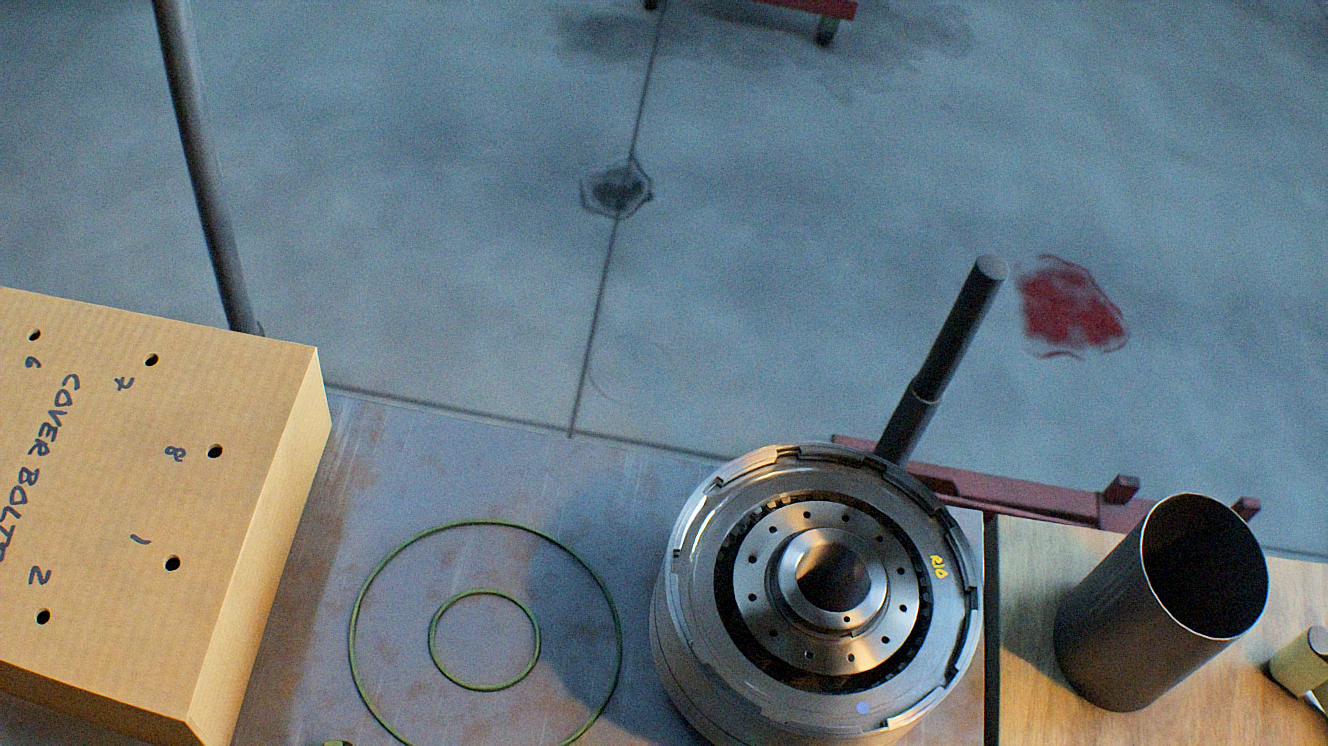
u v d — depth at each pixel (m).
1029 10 2.695
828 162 2.191
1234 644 0.656
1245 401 1.936
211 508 0.554
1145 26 2.763
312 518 0.652
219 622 0.521
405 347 1.801
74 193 1.941
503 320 1.856
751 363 1.855
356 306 1.842
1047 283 2.057
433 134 2.120
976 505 1.481
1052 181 2.254
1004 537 0.694
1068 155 2.321
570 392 1.781
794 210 2.092
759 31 2.449
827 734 0.509
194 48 0.797
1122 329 2.009
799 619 0.544
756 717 0.512
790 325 1.915
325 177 2.021
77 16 2.293
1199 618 0.623
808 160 2.187
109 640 0.501
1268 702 0.629
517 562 0.650
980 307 0.997
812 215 2.090
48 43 2.225
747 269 1.985
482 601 0.632
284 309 1.822
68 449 0.564
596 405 1.771
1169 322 2.039
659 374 1.821
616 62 2.316
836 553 0.576
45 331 0.610
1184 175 2.350
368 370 1.765
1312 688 0.612
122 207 1.930
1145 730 0.614
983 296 0.985
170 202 1.948
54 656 0.490
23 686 0.519
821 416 1.804
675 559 0.569
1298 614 0.674
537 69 2.275
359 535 0.649
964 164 2.245
